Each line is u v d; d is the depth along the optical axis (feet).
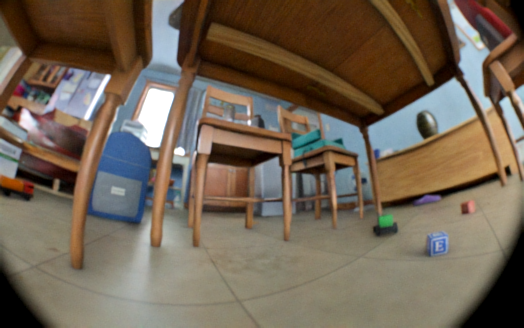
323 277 0.678
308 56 2.087
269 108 11.849
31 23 0.358
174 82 9.479
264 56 1.912
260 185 5.884
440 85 1.765
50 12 0.395
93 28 0.643
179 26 1.659
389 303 0.272
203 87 10.248
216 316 0.367
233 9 1.509
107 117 0.711
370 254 0.843
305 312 0.382
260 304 0.471
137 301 0.333
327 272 0.735
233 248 1.414
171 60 8.616
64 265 0.291
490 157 1.009
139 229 1.527
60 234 0.529
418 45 1.497
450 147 1.954
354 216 3.187
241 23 1.676
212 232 2.173
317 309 0.388
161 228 1.194
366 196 4.776
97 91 5.154
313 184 7.570
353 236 1.487
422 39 1.385
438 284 0.206
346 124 6.415
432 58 1.594
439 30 1.138
